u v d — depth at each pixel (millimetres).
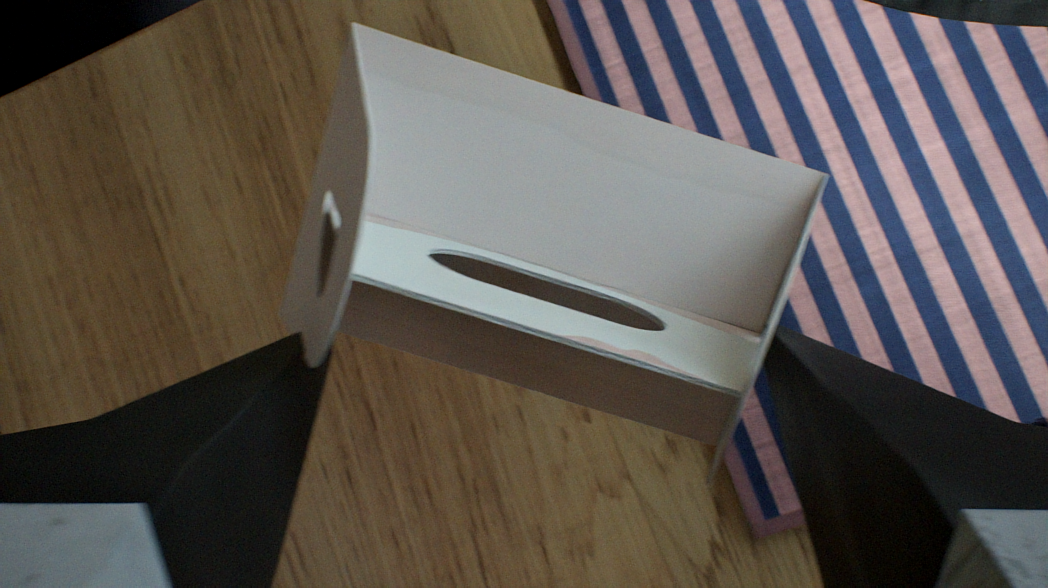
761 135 267
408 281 103
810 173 160
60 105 318
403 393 282
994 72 257
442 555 274
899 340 253
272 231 297
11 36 1176
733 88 271
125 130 312
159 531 75
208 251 300
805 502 111
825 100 265
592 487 268
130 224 307
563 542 268
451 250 131
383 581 276
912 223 256
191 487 82
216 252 300
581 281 138
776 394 124
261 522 102
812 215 131
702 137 159
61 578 65
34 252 312
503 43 290
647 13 278
